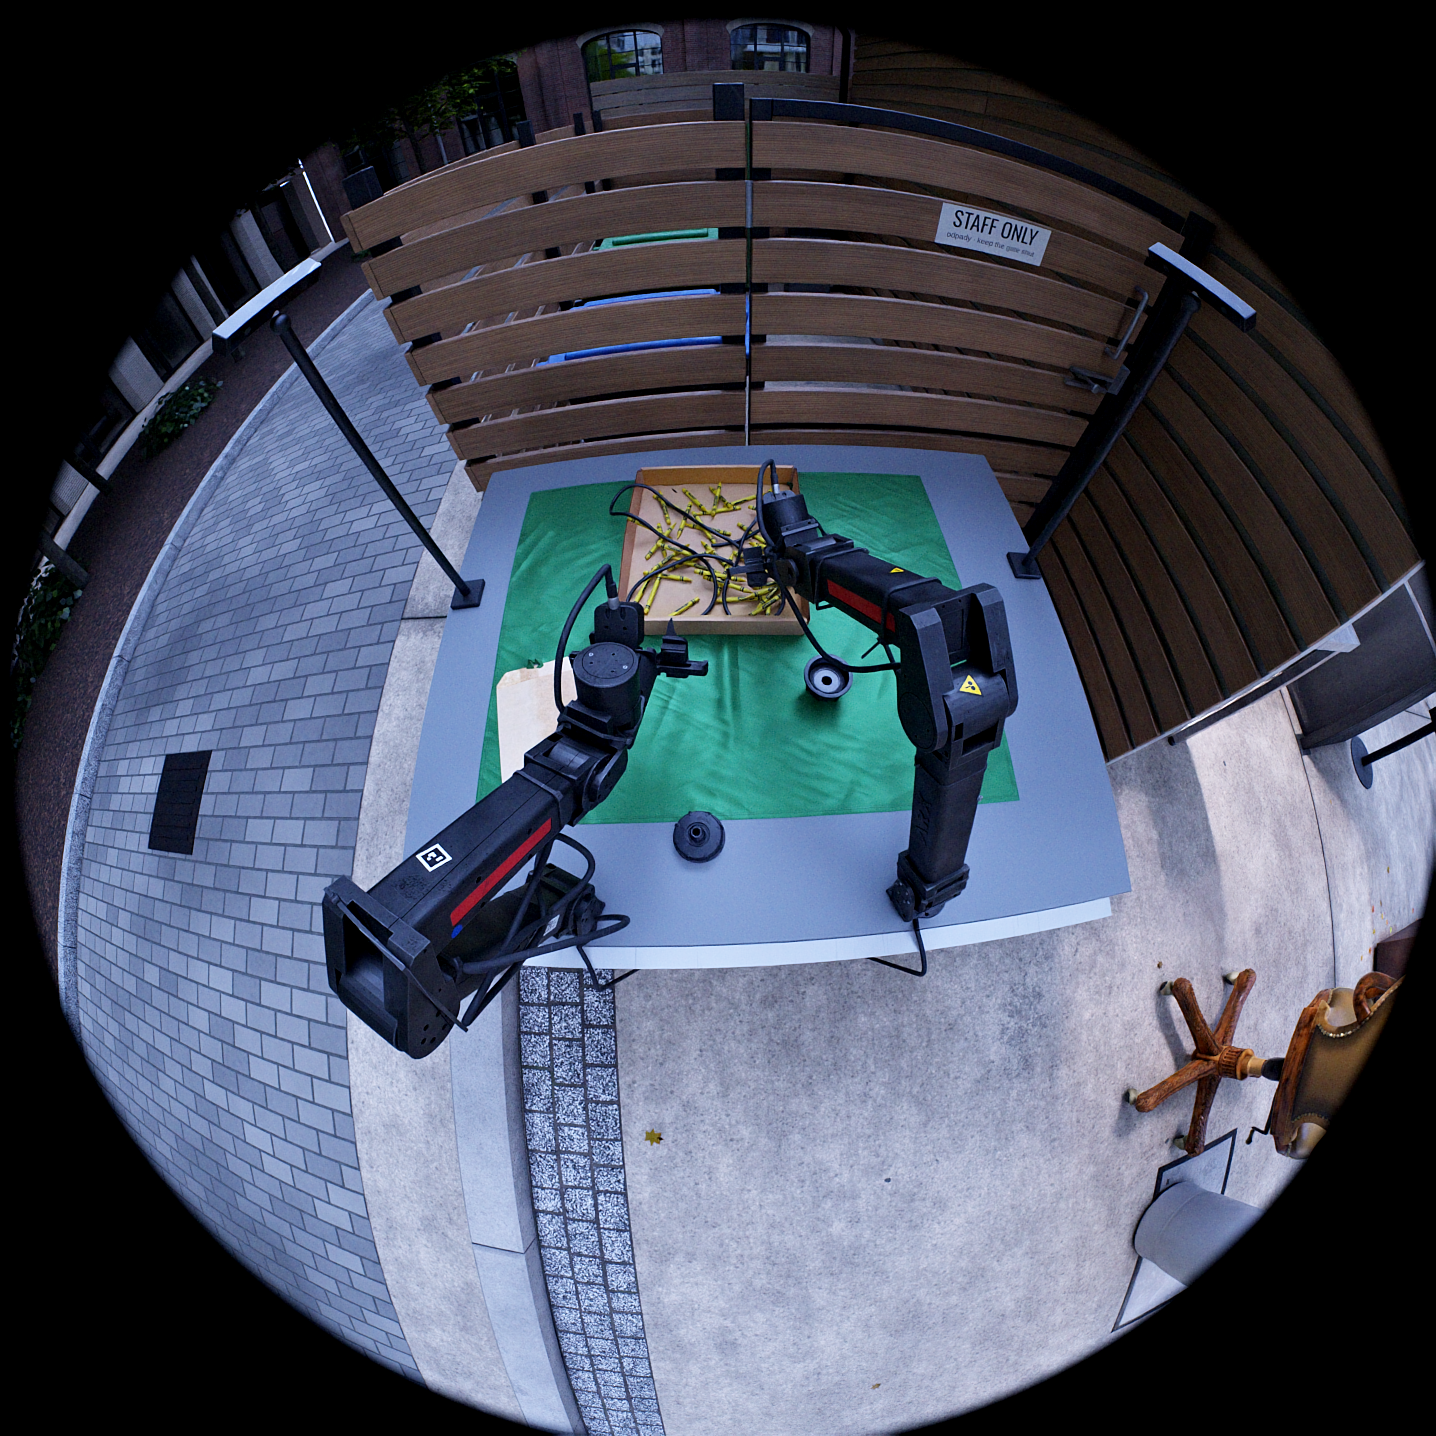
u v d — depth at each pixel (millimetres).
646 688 518
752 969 1327
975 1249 940
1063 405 913
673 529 865
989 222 539
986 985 1276
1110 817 651
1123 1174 969
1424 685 722
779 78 1520
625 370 875
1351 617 426
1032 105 553
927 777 414
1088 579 1204
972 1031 1228
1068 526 1252
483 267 941
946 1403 617
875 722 719
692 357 859
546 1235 1004
